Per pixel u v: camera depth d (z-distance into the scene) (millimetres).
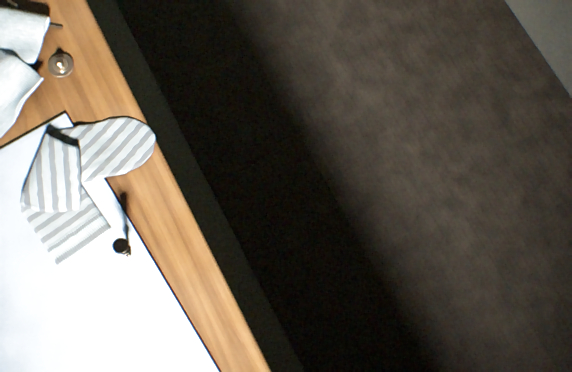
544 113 1641
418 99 1650
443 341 1493
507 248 1549
